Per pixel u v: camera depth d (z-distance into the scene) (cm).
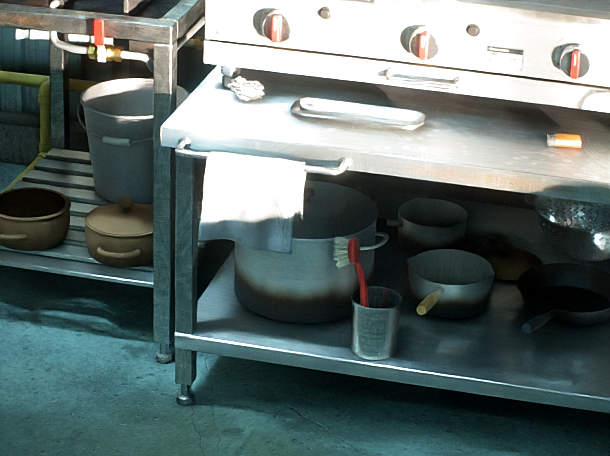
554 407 380.7
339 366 363.1
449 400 382.3
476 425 373.1
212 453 359.9
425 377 359.1
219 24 360.0
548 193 333.3
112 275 393.2
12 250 405.3
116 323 409.5
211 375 389.1
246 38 359.7
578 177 331.4
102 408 374.5
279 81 373.2
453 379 357.7
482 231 421.4
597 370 361.2
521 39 345.1
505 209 433.5
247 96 360.0
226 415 373.8
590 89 344.9
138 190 425.9
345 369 363.0
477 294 378.6
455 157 338.2
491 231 421.6
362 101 364.0
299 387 385.6
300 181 338.4
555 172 333.2
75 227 416.5
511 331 375.7
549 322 379.9
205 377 388.2
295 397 381.6
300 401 380.1
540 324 363.3
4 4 370.8
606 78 343.8
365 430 370.0
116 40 481.3
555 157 340.1
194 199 357.4
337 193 384.6
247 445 363.1
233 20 358.9
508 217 429.3
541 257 409.4
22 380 383.9
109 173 425.1
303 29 355.9
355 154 340.2
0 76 471.1
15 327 405.9
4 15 368.6
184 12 368.7
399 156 338.1
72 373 387.6
